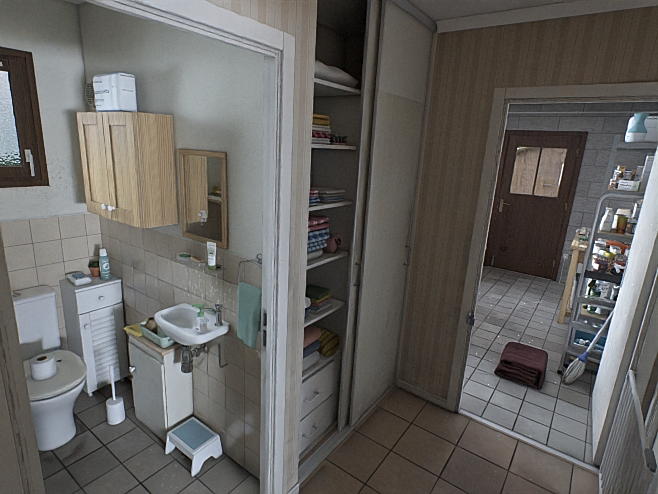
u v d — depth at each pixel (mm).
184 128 1883
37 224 2341
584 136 5058
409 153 2354
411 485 2044
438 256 2514
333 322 2375
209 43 1672
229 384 2037
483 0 1892
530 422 2579
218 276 1928
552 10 1912
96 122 1975
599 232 3013
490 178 2229
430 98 2367
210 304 2013
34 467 989
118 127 1865
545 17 1943
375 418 2536
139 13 915
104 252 2509
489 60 2136
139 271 2415
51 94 2273
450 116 2314
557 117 5210
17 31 2095
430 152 2426
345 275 2256
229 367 2010
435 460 2218
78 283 2404
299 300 1660
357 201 2027
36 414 2006
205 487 1966
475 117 2231
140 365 2216
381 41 1863
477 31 2147
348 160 2106
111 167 1963
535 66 2012
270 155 1379
